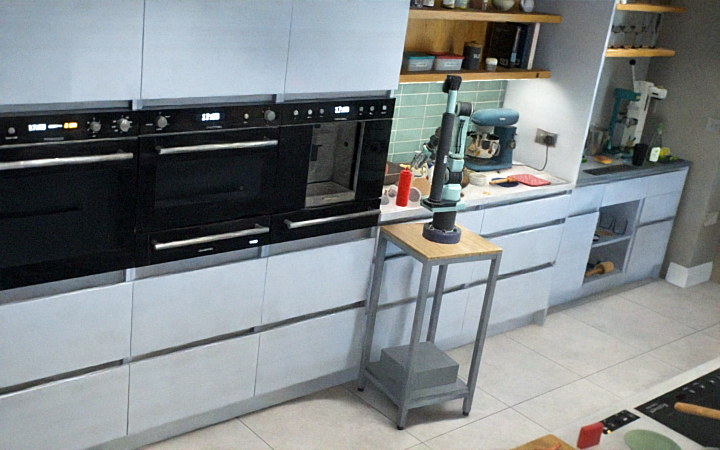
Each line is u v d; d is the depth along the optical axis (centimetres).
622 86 586.8
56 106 279.5
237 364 364.1
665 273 610.9
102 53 278.3
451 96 351.1
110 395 327.5
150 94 294.3
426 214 416.0
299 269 368.0
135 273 321.3
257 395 378.3
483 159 475.4
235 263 344.4
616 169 528.3
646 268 606.4
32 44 263.0
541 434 399.4
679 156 590.8
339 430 382.6
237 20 306.1
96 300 309.0
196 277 334.2
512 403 422.9
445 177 369.8
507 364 461.1
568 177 482.2
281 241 355.9
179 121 305.3
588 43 460.9
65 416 317.8
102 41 276.9
